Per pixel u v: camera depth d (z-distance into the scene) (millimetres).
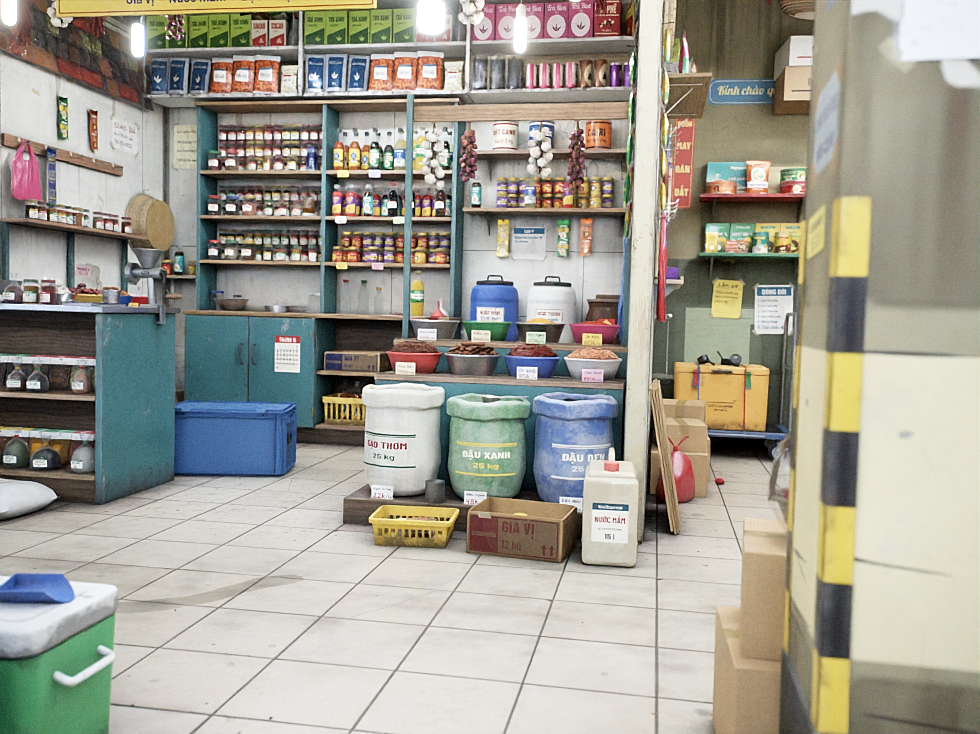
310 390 5402
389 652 2184
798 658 1350
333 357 5433
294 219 5522
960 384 1130
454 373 3820
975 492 1133
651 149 3183
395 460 3448
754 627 1576
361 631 2320
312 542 3179
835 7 1243
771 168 5641
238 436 4374
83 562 2879
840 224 1143
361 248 5627
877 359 1146
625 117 3981
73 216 4834
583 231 5399
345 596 2596
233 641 2233
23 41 4543
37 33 4626
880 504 1154
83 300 4747
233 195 5747
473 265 5558
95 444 3682
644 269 3208
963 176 1118
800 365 1418
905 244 1133
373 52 5433
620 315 4365
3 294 3804
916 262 1132
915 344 1137
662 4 3213
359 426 5409
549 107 4039
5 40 4387
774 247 5606
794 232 5582
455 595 2629
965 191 1118
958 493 1136
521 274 5506
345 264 5461
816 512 1240
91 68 5046
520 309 5518
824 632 1170
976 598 1139
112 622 1688
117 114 5374
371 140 5638
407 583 2733
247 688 1963
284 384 5430
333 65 5375
